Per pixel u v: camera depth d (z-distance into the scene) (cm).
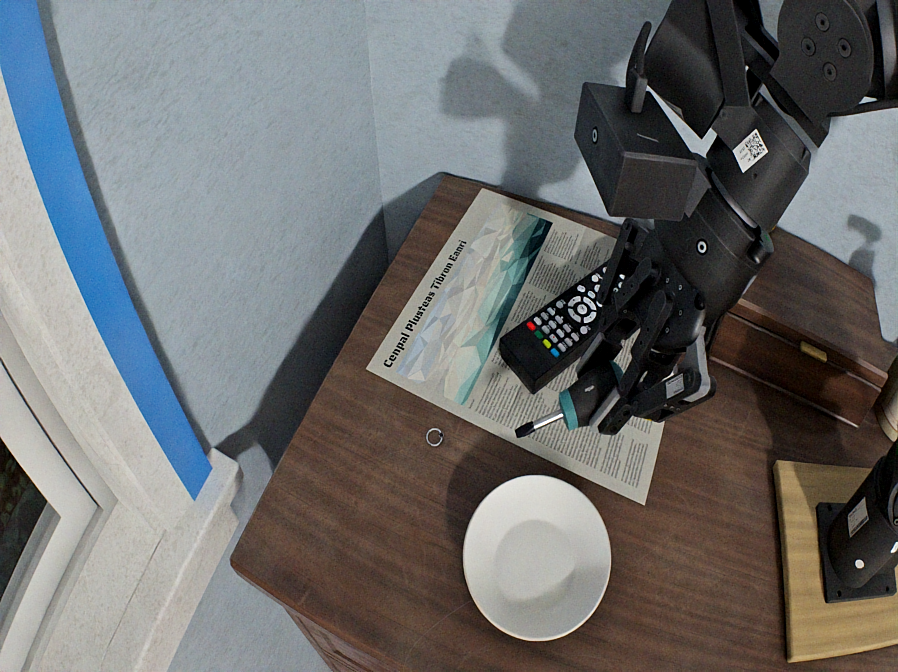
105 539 43.5
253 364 55.4
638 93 25.5
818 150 44.9
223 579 56.3
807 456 42.3
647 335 33.7
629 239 38.2
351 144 64.3
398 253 58.1
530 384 46.4
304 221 58.8
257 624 65.7
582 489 42.1
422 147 68.0
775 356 44.3
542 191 64.8
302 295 62.1
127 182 33.2
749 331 44.4
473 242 58.8
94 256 30.1
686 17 25.2
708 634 34.3
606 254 57.7
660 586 37.0
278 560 38.8
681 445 44.0
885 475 29.3
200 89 38.0
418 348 50.6
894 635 29.6
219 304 47.7
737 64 23.9
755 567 36.9
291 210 55.8
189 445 44.9
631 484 42.1
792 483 39.7
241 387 54.0
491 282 55.3
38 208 24.4
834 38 18.4
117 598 40.2
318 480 42.9
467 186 64.9
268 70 45.6
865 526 30.2
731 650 33.3
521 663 34.4
